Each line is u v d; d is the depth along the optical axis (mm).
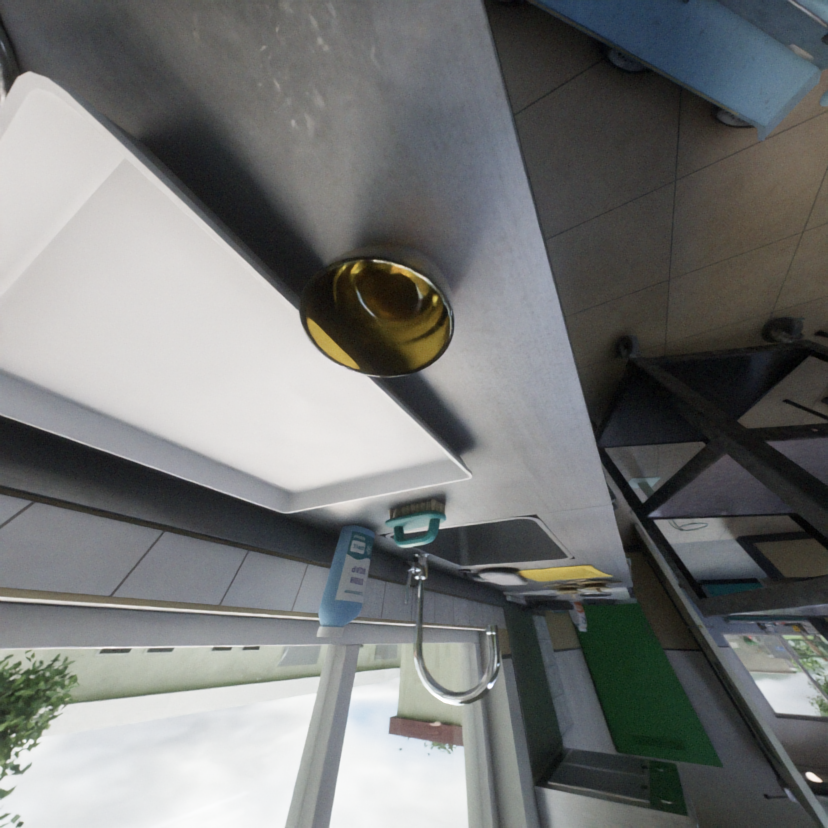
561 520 588
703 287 964
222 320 219
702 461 791
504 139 140
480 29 114
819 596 559
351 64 122
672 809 889
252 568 521
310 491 476
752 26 478
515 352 244
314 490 473
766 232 832
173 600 412
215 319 219
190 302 208
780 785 1958
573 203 784
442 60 121
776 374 1052
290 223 170
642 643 2561
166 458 363
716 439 733
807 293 975
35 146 125
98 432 318
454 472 375
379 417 314
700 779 2243
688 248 869
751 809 2073
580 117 655
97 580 359
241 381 272
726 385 1102
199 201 154
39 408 287
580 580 1153
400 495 497
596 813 924
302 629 640
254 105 132
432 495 494
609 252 882
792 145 686
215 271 190
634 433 1368
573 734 1574
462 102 130
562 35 566
